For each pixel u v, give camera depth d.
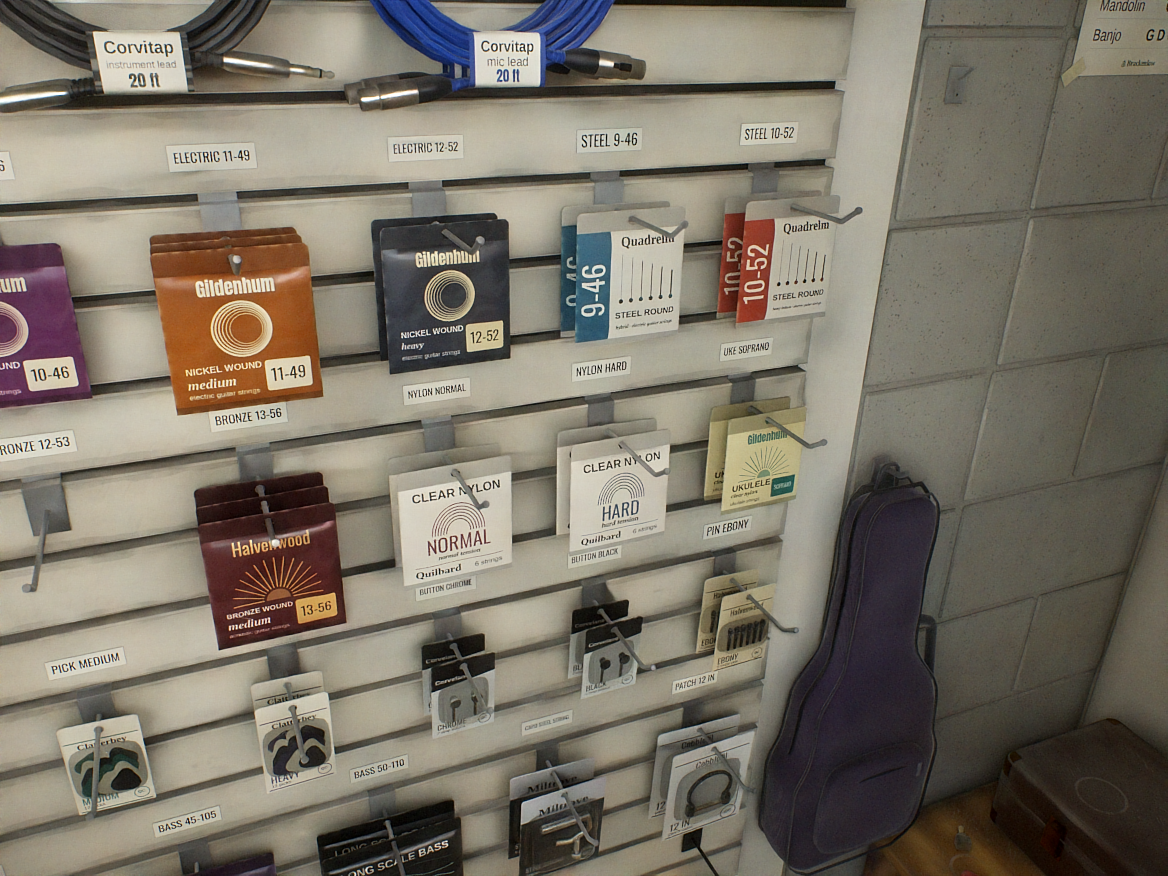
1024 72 1.073
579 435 0.992
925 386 1.219
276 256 0.732
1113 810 1.438
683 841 1.375
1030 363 1.283
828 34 0.937
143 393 0.824
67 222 0.748
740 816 1.408
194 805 1.021
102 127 0.730
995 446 1.319
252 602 0.841
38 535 0.837
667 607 1.173
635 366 1.009
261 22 0.743
